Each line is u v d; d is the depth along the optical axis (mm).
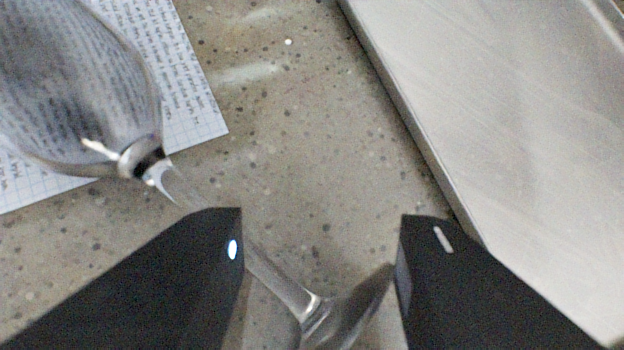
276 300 158
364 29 192
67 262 155
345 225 171
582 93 204
